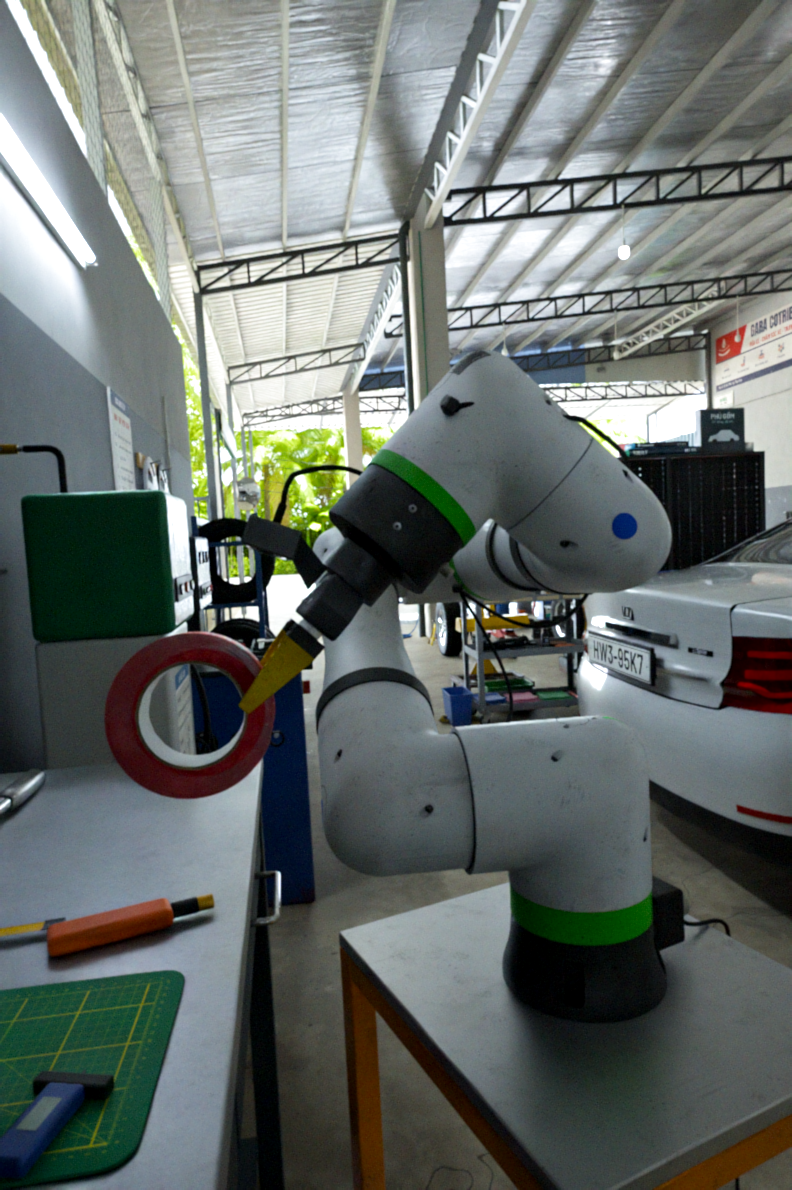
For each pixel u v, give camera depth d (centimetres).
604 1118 58.2
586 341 1980.3
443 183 823.5
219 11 513.8
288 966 236.9
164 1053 58.8
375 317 1418.8
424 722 75.9
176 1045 59.9
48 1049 59.9
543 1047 66.3
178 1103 53.7
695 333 2110.7
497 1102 60.3
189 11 508.2
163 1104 53.7
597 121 840.7
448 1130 169.2
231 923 78.4
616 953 69.9
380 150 746.0
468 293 1412.4
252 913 107.7
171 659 57.7
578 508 59.8
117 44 468.5
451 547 60.5
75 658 180.7
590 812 68.6
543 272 1390.5
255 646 302.8
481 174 956.8
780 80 816.0
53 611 178.3
